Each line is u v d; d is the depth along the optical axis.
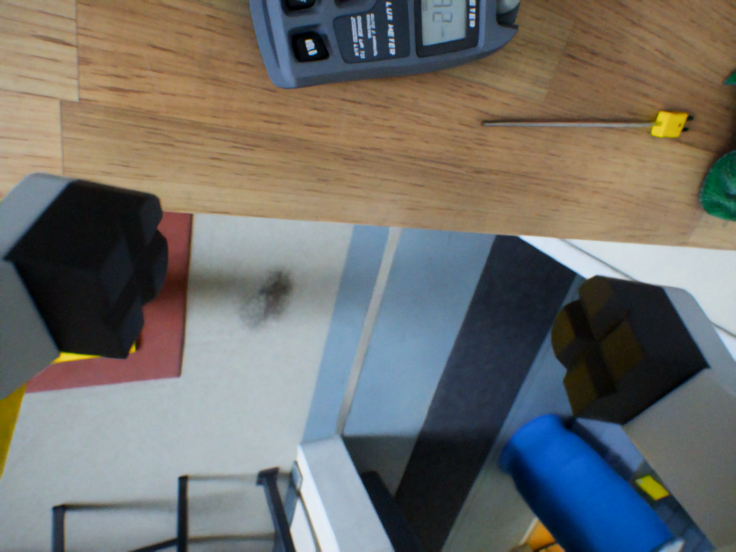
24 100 0.151
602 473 2.157
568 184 0.291
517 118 0.247
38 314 0.052
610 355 0.063
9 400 0.698
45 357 0.056
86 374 1.173
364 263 1.407
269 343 1.396
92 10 0.148
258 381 1.451
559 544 2.152
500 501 2.781
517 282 1.785
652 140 0.307
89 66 0.155
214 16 0.163
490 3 0.181
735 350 0.479
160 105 0.169
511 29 0.191
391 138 0.219
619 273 0.596
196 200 0.192
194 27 0.162
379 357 1.650
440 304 1.656
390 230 1.386
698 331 0.062
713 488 0.060
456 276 1.621
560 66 0.243
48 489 1.299
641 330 0.060
